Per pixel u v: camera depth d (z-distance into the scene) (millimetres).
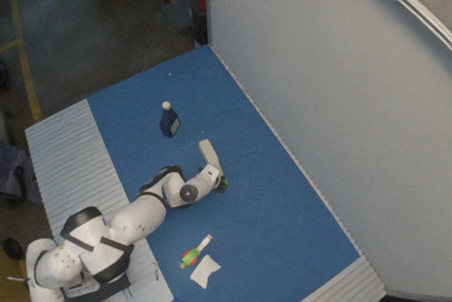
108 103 1451
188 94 1479
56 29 2950
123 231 642
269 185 1270
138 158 1320
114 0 3146
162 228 1184
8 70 2702
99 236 619
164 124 1246
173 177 954
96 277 603
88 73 2663
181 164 1309
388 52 581
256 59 1206
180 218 1203
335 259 1133
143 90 1487
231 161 1318
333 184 1118
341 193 1092
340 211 1171
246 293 1078
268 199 1242
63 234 607
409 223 779
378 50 605
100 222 643
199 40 2046
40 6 3152
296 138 1227
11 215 2057
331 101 871
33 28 2974
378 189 855
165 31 2905
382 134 728
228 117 1421
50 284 603
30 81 2629
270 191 1258
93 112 1427
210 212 1215
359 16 604
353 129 836
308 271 1114
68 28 2950
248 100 1466
